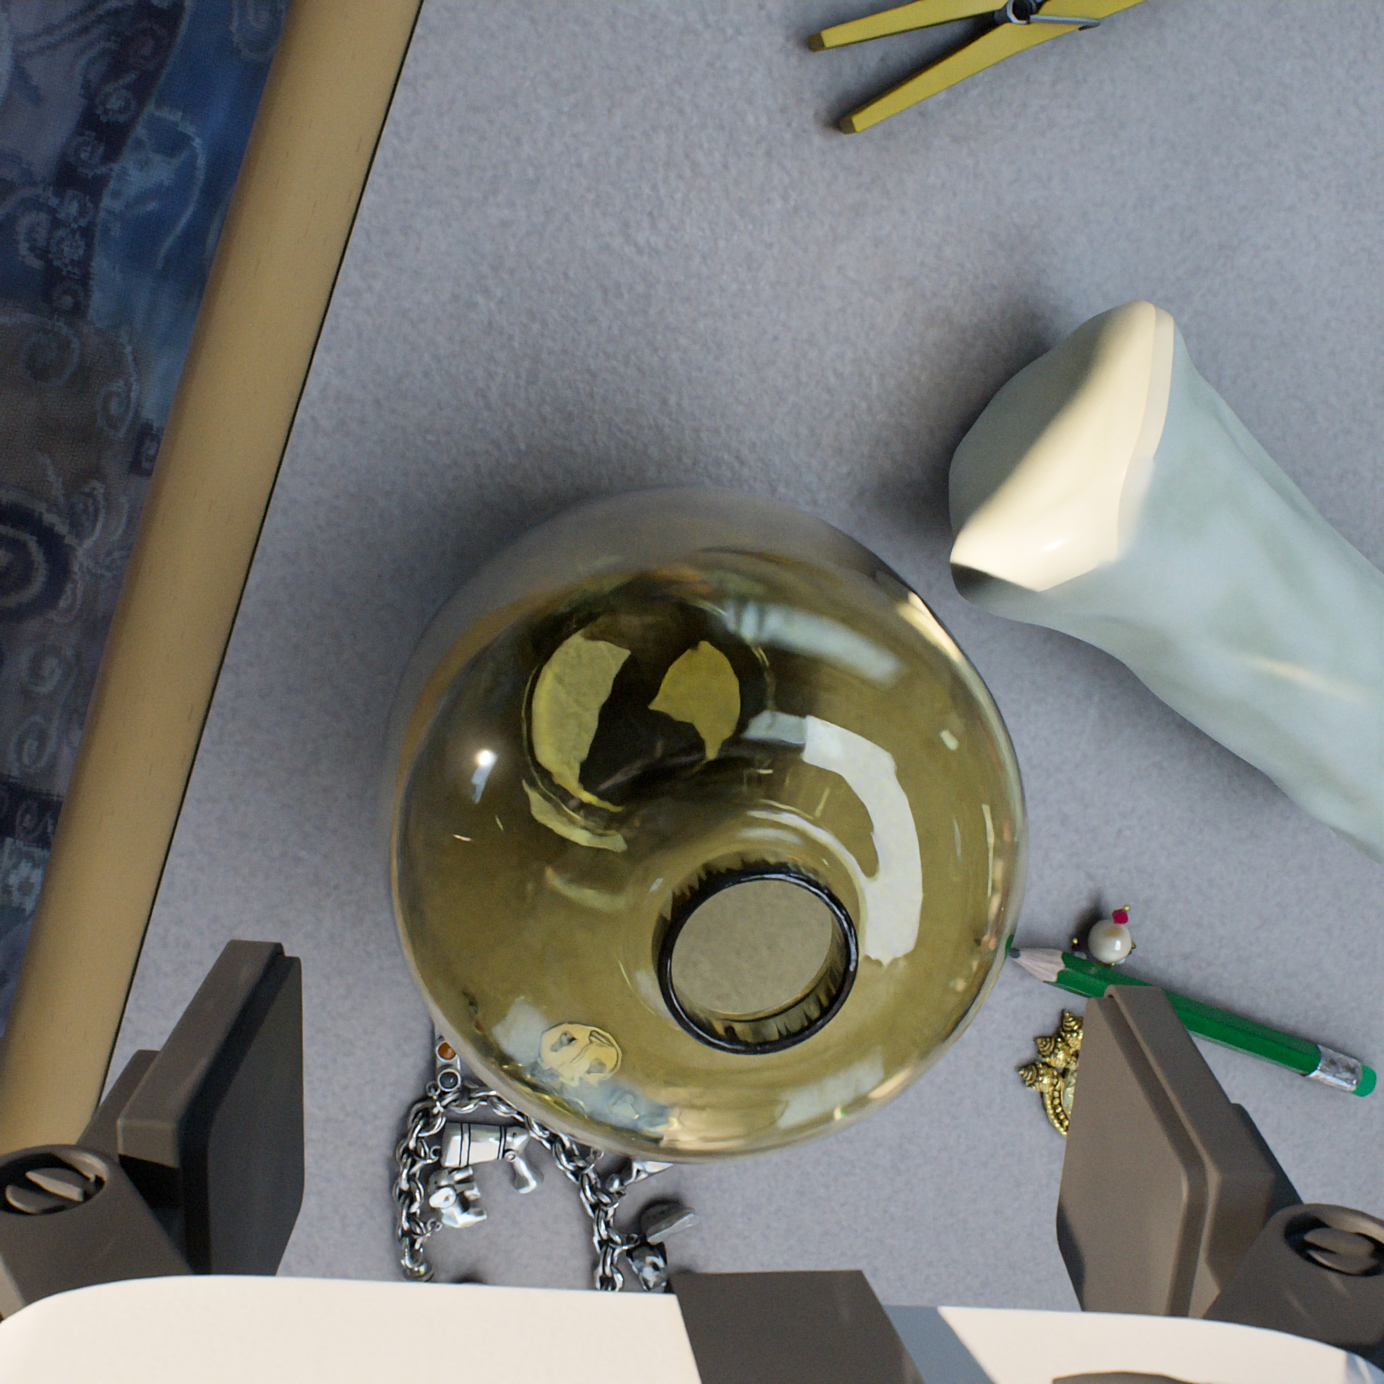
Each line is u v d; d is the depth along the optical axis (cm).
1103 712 34.4
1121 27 30.8
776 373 31.6
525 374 30.8
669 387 31.3
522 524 31.6
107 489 56.4
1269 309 32.7
